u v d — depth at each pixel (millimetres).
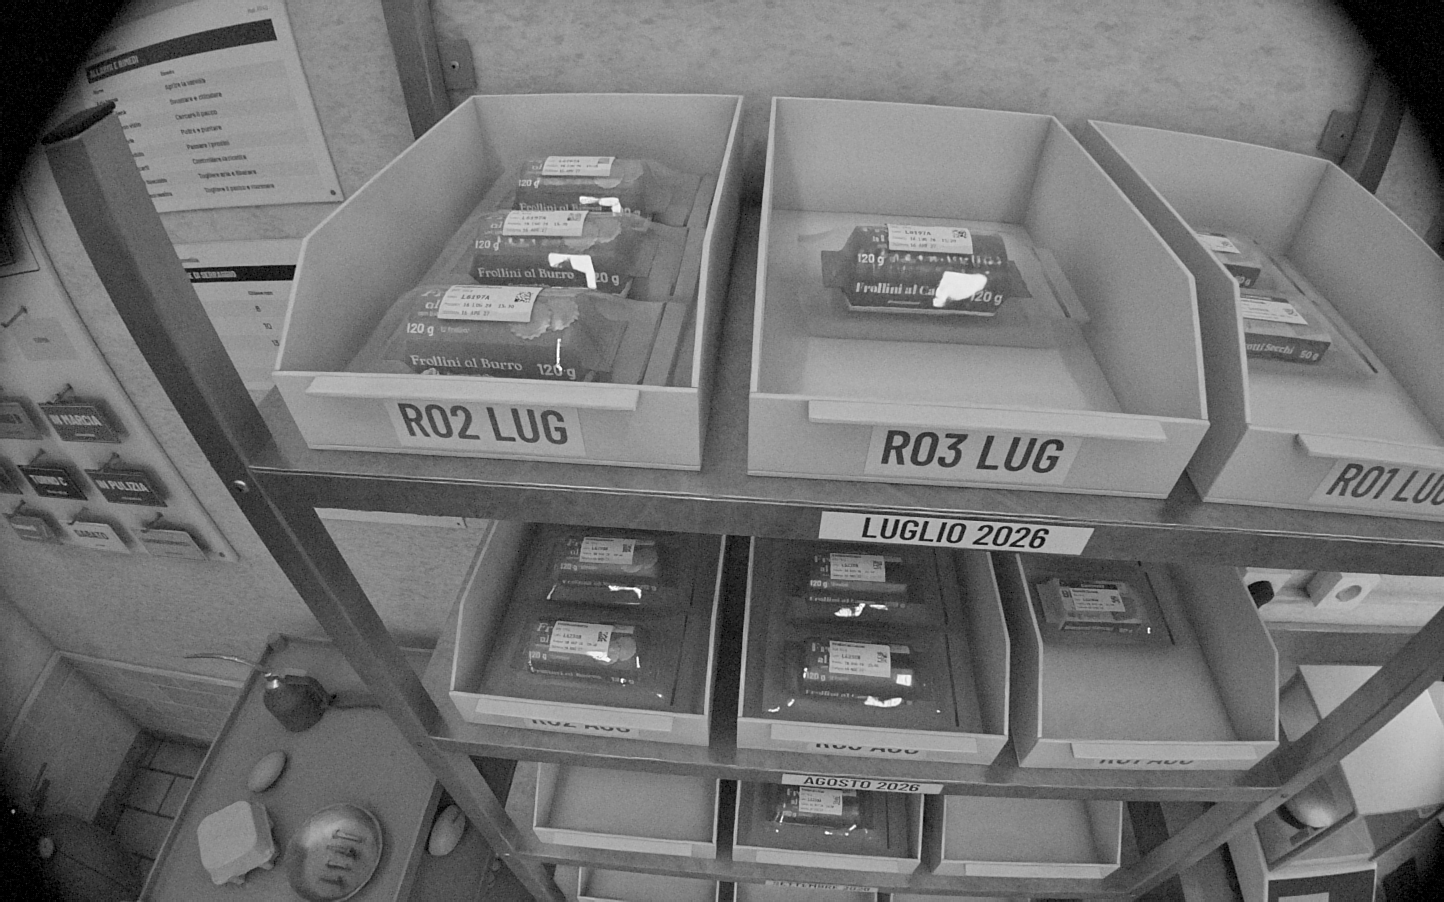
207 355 346
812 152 579
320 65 573
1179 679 679
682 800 943
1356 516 364
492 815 811
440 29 551
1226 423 351
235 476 393
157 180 653
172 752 1866
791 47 548
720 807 941
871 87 565
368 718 1117
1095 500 372
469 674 648
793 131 567
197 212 683
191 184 657
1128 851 889
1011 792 625
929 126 555
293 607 1249
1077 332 483
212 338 349
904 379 440
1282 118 534
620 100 560
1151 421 333
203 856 879
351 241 415
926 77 555
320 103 599
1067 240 508
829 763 627
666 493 374
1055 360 457
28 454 981
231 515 1063
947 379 440
